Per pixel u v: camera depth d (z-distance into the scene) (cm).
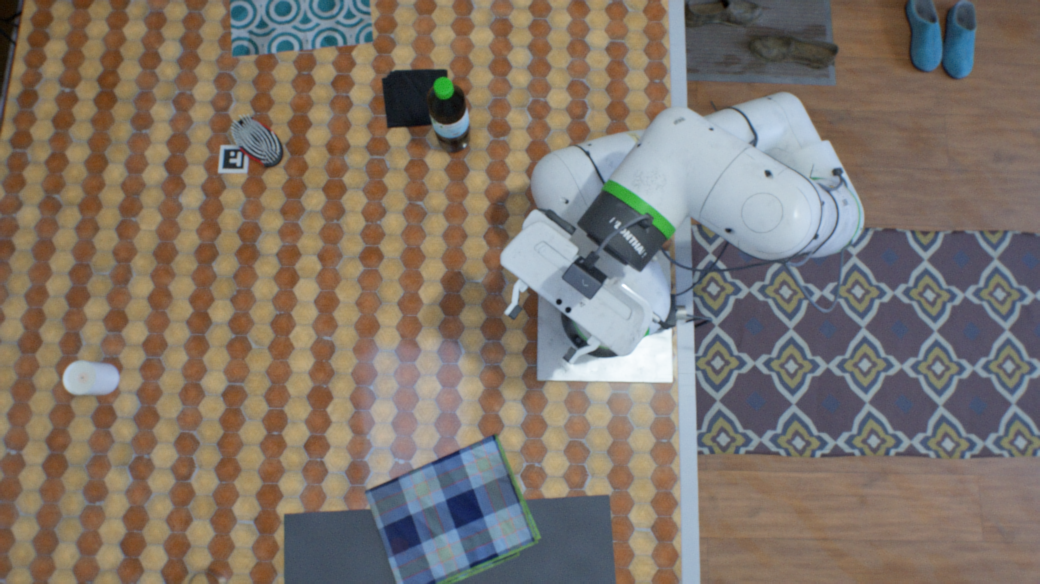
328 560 106.9
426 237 116.9
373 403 111.7
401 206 117.9
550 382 112.7
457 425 111.3
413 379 112.5
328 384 112.2
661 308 89.7
